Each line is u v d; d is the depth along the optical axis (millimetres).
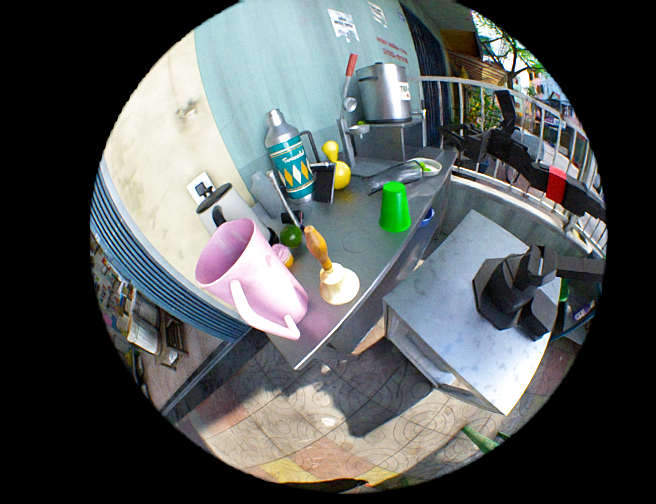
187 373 558
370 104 576
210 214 262
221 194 269
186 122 227
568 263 77
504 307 215
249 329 959
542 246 159
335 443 329
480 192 796
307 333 253
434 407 411
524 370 95
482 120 520
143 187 181
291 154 444
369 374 665
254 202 567
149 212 227
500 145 143
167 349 510
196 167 334
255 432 322
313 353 230
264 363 763
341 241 399
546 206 441
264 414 465
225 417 349
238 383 623
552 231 430
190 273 414
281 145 413
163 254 303
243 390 586
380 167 642
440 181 506
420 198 456
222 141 369
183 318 514
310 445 309
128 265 205
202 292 492
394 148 648
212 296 514
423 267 379
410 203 448
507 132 123
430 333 264
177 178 289
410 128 764
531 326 150
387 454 222
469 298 286
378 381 623
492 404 86
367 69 431
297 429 405
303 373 711
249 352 821
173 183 282
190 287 438
